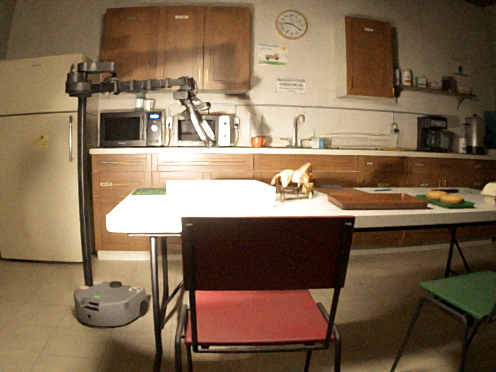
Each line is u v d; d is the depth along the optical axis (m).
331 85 3.796
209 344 1.040
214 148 3.108
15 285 2.456
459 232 3.506
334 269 0.956
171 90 3.403
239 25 3.327
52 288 2.489
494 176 3.486
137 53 3.257
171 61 3.301
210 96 3.679
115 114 3.132
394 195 1.697
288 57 3.717
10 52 3.378
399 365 1.619
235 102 3.712
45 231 2.925
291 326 1.133
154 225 1.281
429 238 3.462
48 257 2.951
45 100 2.807
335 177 3.284
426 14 3.821
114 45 3.224
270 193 1.479
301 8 3.671
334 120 3.841
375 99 3.759
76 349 1.728
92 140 3.332
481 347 1.637
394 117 3.909
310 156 3.240
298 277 0.959
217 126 3.286
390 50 3.505
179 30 3.274
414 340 1.846
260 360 1.742
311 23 3.700
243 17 3.322
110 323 1.970
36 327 1.892
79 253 2.978
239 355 1.788
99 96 3.558
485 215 1.427
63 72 2.799
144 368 1.629
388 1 3.757
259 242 0.918
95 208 3.088
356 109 3.833
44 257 2.947
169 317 2.189
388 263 3.188
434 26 3.848
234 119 3.671
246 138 3.743
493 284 1.347
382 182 3.340
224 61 3.352
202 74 3.343
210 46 3.321
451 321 2.011
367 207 1.448
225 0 3.580
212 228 0.900
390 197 1.695
